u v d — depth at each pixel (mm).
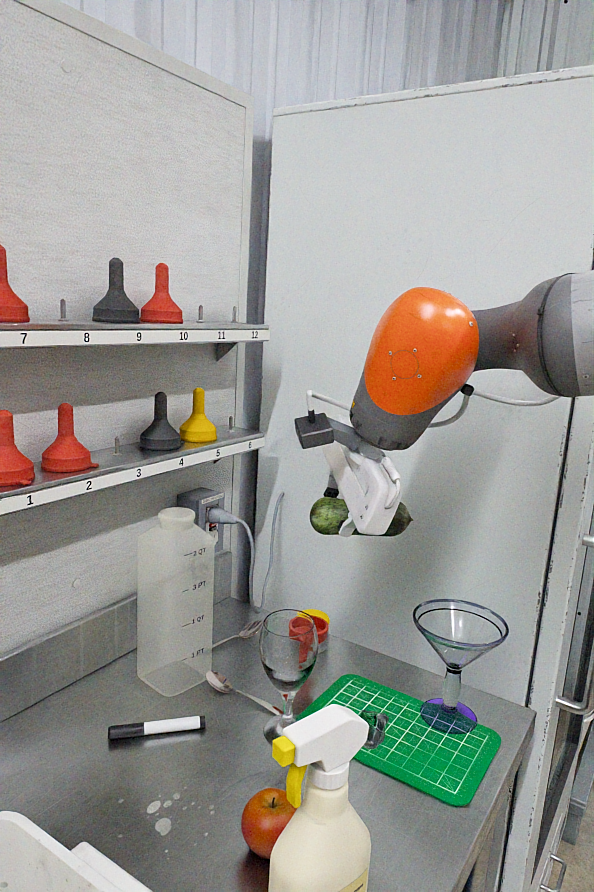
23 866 663
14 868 672
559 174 931
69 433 870
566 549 1008
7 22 767
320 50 1351
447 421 864
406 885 690
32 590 933
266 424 1293
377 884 689
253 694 1008
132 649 1110
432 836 757
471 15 1935
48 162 842
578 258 934
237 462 1298
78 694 982
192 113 1041
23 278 840
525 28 2222
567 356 656
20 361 856
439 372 729
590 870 1785
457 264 1032
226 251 1167
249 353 1319
